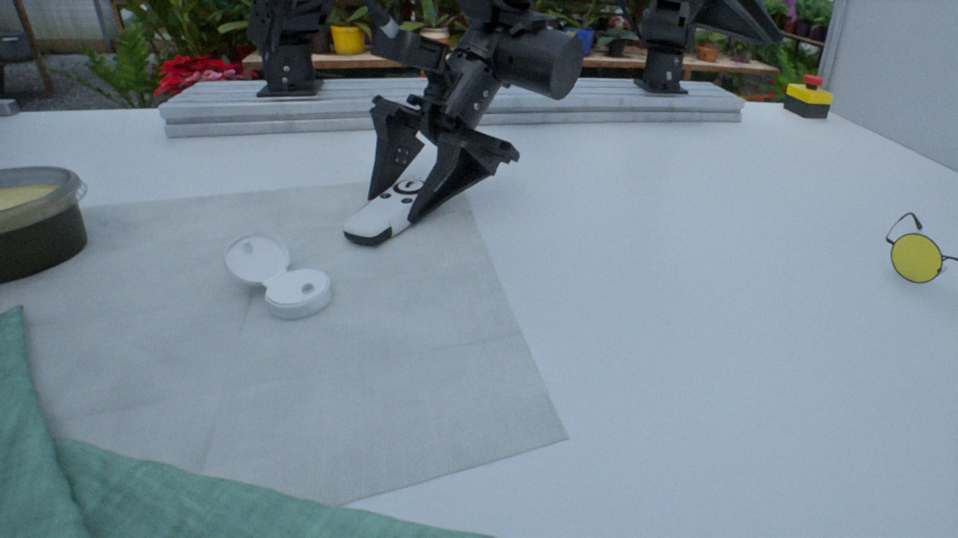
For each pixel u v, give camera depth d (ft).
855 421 0.860
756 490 0.710
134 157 1.377
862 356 1.038
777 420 0.849
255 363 0.767
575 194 1.602
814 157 2.324
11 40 10.762
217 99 1.632
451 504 0.621
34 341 0.698
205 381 0.710
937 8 2.510
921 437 0.833
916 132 2.729
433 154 1.741
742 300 1.189
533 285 1.131
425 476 0.650
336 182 1.437
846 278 1.341
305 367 0.784
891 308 1.225
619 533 0.623
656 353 0.981
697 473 0.730
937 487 0.734
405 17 11.575
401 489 0.626
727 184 1.855
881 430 0.844
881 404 0.906
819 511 0.683
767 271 1.327
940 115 2.571
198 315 0.837
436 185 1.250
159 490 0.519
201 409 0.663
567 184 1.663
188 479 0.537
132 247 0.976
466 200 1.453
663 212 1.571
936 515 0.685
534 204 1.499
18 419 0.529
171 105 1.511
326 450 0.652
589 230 1.403
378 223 1.159
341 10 7.263
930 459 0.787
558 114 2.227
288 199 1.293
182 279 0.917
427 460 0.674
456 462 0.681
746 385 0.925
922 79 2.655
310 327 0.873
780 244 1.478
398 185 1.339
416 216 1.261
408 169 1.597
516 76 1.360
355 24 7.591
